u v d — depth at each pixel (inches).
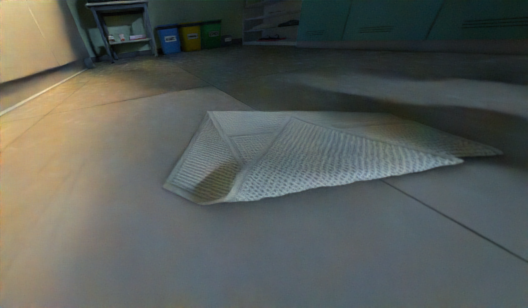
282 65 29.60
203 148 10.25
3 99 21.98
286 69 26.63
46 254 5.88
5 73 20.68
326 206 6.36
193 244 5.68
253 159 8.58
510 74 15.62
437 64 20.69
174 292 4.66
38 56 28.37
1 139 14.62
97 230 6.46
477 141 8.52
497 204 5.80
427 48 27.34
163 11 78.71
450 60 21.62
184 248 5.60
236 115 13.18
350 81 18.49
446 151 7.80
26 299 4.85
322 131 10.18
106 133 13.56
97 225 6.64
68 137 13.63
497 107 11.04
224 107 15.74
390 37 30.56
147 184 8.27
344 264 4.81
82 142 12.66
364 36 33.98
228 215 6.45
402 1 28.11
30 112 20.64
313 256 5.04
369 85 16.85
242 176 7.45
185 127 13.07
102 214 7.05
